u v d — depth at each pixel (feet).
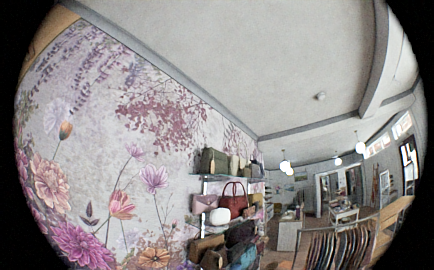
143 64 2.324
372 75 1.651
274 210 16.756
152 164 2.083
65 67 0.753
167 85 2.843
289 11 1.420
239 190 4.305
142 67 2.295
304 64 2.510
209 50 2.520
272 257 5.017
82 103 1.144
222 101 4.280
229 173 3.188
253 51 2.467
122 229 1.127
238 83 3.464
